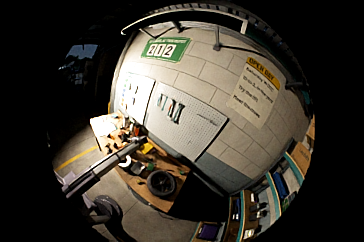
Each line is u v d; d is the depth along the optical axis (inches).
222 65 19.82
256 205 12.34
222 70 20.50
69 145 20.25
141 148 36.35
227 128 25.74
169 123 34.10
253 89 17.86
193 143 32.33
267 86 14.58
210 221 28.00
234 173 28.87
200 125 28.99
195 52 21.43
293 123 9.89
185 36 19.58
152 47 26.15
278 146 16.45
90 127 51.24
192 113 28.88
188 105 28.58
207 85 24.30
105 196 20.77
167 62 26.65
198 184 39.82
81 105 58.07
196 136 30.90
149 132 41.75
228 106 23.53
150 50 27.09
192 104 27.89
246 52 13.66
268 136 18.79
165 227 21.52
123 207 22.99
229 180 30.91
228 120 24.87
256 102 18.64
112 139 31.14
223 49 17.12
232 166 28.51
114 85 43.53
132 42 28.69
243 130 23.34
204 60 21.53
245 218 9.73
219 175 32.43
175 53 24.08
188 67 24.55
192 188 43.24
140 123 42.88
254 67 14.72
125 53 33.01
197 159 34.58
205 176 35.88
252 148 23.03
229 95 22.36
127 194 32.29
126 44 27.59
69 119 30.65
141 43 27.11
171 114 32.45
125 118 39.53
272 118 16.62
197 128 29.80
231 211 20.51
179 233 18.67
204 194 41.26
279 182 8.69
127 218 17.60
